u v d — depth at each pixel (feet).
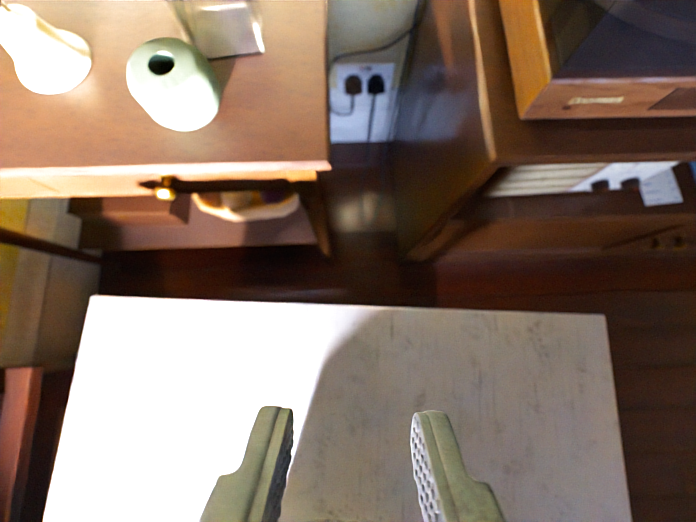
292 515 1.069
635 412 3.242
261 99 1.240
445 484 0.272
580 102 1.109
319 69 1.274
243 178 1.442
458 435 1.131
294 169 1.207
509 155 1.209
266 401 1.143
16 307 2.607
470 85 1.472
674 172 2.161
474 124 1.441
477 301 3.452
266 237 2.931
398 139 3.341
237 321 1.200
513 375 1.178
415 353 1.188
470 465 1.112
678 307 3.480
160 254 3.494
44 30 1.127
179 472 1.089
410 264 3.524
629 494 3.081
